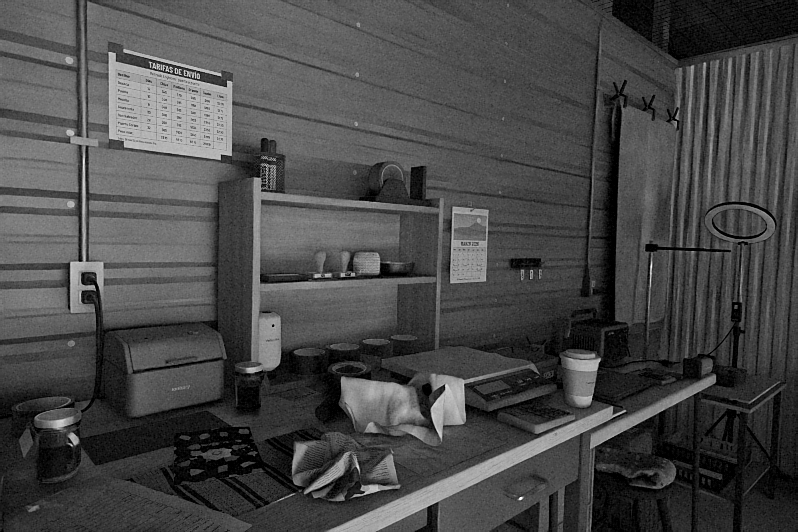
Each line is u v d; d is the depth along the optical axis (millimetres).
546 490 1055
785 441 2883
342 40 1528
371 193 1493
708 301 3154
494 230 2122
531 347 2192
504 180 2116
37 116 1047
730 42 3148
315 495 717
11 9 1006
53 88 1057
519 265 2212
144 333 1085
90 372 1133
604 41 2612
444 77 1835
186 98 1233
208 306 1303
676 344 3304
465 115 1927
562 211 2440
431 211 1521
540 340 2378
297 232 1415
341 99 1541
